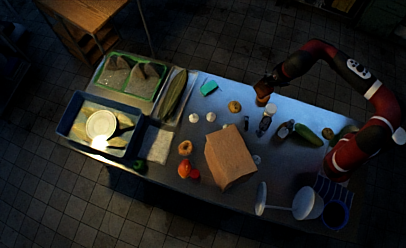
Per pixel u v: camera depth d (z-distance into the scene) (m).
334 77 2.686
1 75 2.535
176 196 2.274
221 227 2.171
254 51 2.809
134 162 1.496
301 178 1.501
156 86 1.733
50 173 2.352
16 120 2.565
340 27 2.951
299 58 0.931
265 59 2.769
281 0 3.106
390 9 2.411
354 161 0.945
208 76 1.756
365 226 2.120
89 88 1.744
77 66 2.789
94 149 1.585
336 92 2.619
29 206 2.232
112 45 2.878
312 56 0.948
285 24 2.954
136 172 1.532
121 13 3.061
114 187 2.305
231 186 1.495
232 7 3.055
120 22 3.005
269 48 2.823
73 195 2.277
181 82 1.698
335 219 1.398
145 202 2.256
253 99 1.690
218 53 2.803
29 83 2.732
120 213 2.221
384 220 2.128
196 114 1.626
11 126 2.540
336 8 2.844
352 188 1.467
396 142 0.929
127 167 1.543
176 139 1.602
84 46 2.575
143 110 1.675
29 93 2.683
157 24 2.973
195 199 2.262
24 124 2.545
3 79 2.535
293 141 1.584
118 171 2.359
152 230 2.168
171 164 1.547
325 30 2.927
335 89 2.632
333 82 2.663
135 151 1.578
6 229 2.142
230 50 2.816
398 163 2.322
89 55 2.761
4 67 2.435
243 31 2.913
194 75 1.760
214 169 1.384
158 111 1.669
